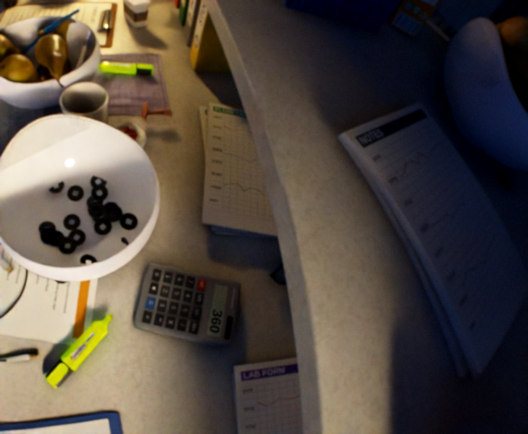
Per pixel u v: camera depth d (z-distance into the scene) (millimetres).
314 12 363
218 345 436
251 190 520
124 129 517
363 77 319
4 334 451
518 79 203
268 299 476
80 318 462
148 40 677
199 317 446
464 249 221
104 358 444
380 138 259
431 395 193
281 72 307
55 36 493
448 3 1068
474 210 238
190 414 419
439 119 308
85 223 503
